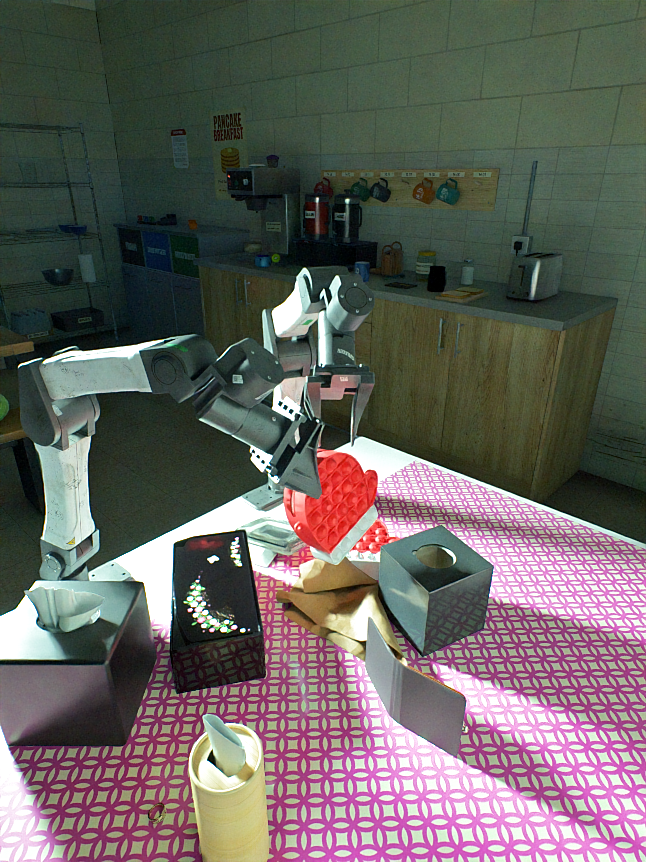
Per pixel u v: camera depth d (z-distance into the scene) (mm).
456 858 629
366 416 3157
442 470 1438
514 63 2600
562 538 1171
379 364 2970
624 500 2711
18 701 714
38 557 2311
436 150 2995
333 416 3448
